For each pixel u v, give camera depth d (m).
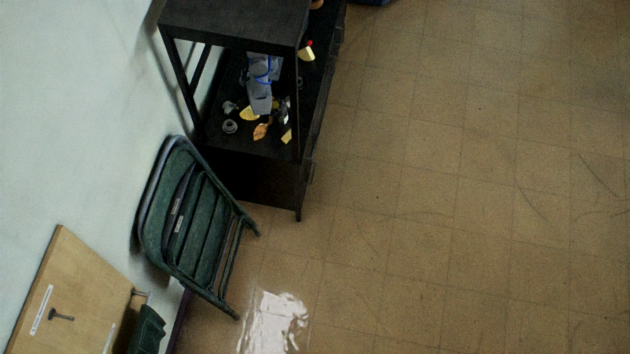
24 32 1.025
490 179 2.917
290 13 1.550
